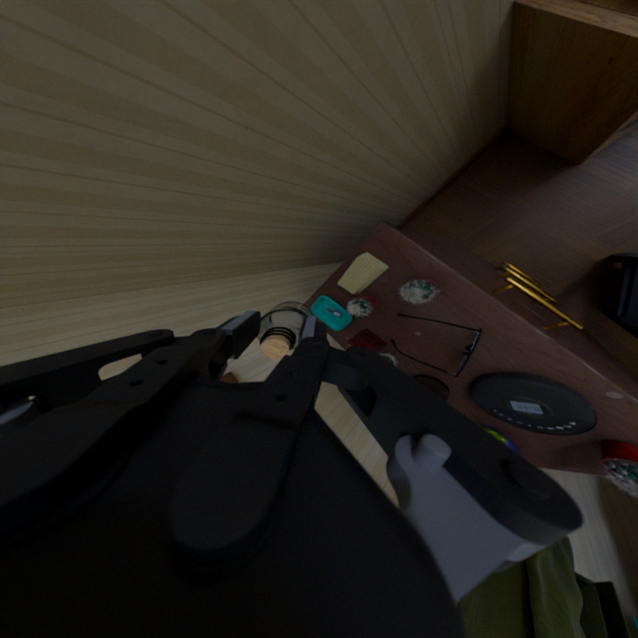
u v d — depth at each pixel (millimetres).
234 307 544
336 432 430
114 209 290
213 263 515
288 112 296
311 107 306
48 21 154
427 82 372
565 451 348
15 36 153
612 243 661
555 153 652
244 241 502
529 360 326
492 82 460
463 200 849
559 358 301
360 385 73
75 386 55
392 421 52
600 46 310
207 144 279
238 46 215
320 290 566
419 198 840
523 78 450
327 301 562
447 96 427
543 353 311
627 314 617
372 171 520
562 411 306
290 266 773
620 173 600
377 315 479
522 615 265
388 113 388
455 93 432
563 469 363
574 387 305
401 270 397
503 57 413
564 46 340
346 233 772
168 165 277
